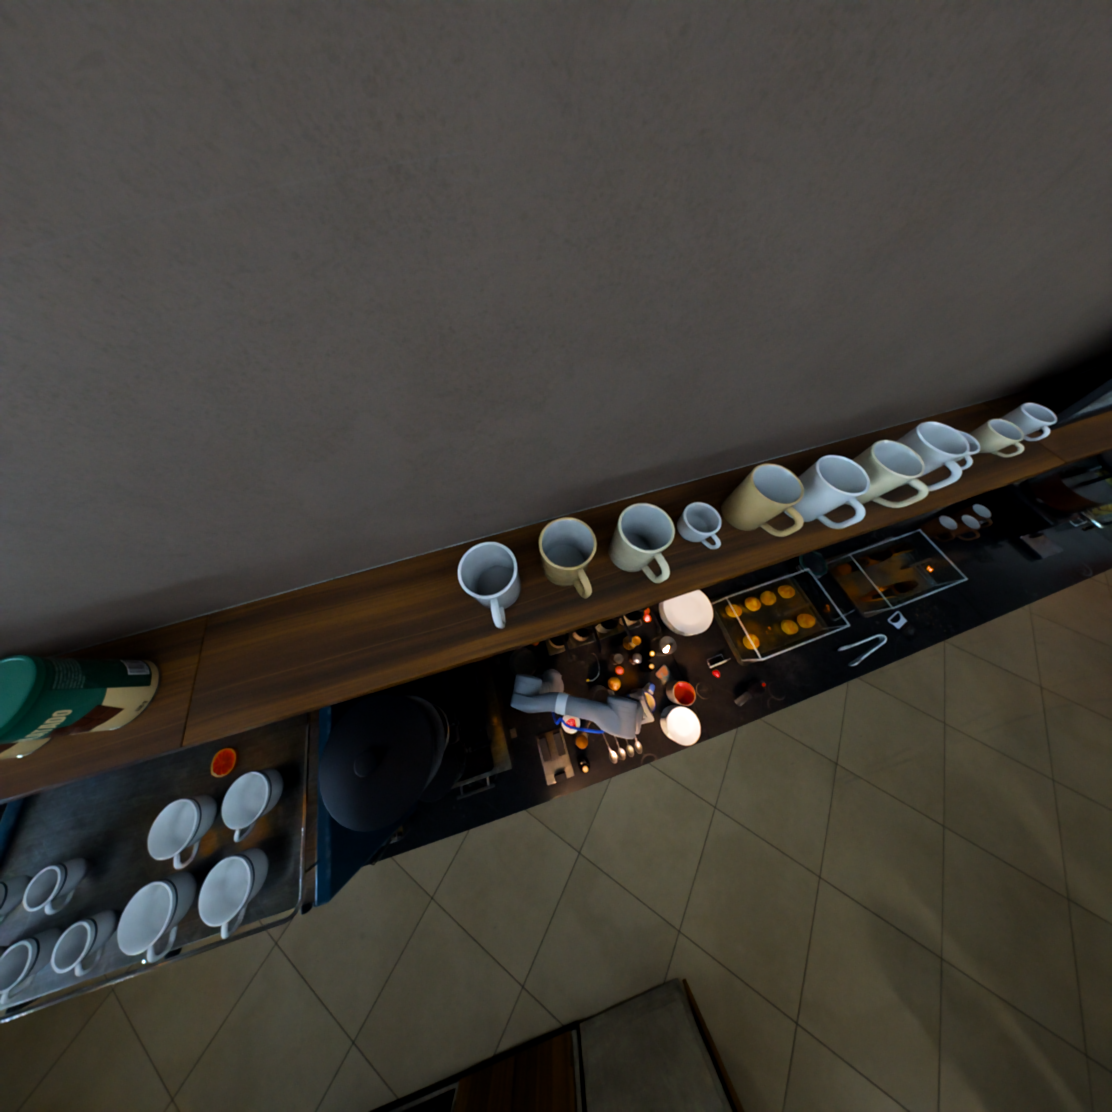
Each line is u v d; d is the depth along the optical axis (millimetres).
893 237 235
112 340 156
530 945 1362
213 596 419
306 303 169
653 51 126
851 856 1467
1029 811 1517
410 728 498
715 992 1276
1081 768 1591
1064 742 1649
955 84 161
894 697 1790
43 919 500
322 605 457
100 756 370
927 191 210
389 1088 1177
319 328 182
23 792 353
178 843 524
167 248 135
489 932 1385
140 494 243
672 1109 892
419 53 111
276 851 541
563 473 409
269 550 364
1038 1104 1104
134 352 163
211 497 268
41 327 143
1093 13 150
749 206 189
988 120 181
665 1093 930
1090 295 390
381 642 430
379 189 139
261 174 125
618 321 236
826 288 262
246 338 174
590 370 271
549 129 138
